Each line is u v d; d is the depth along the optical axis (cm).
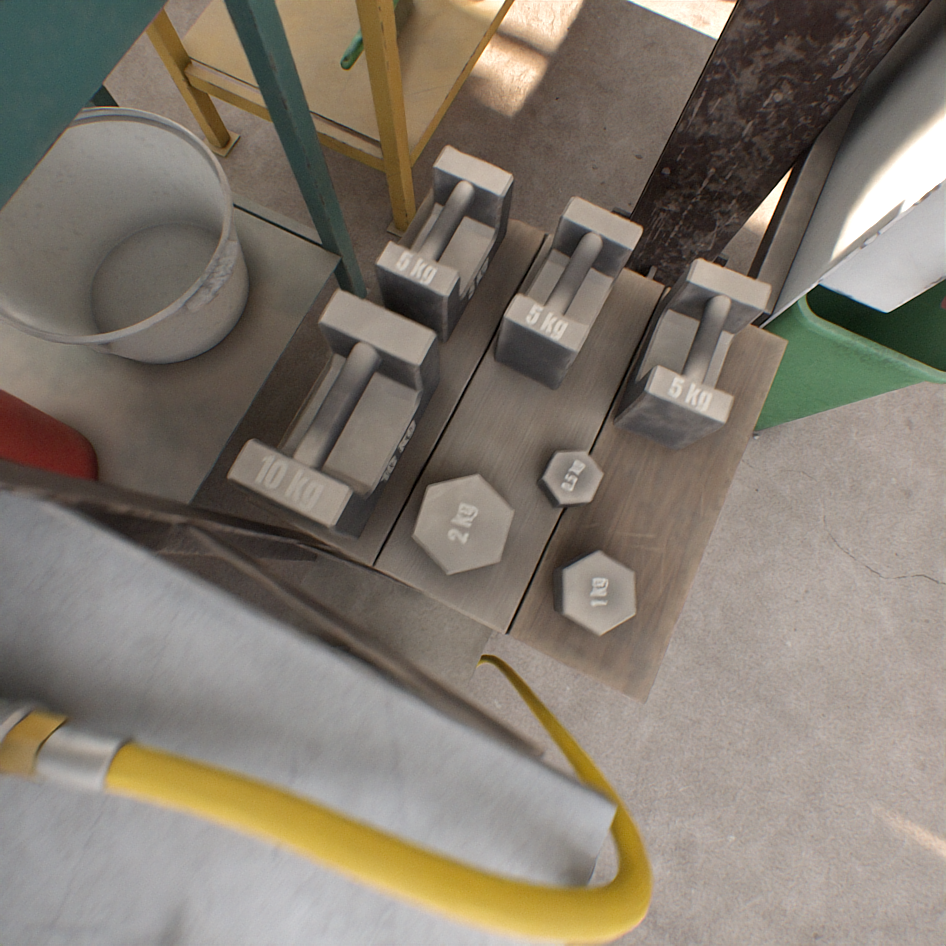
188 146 78.2
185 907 17.4
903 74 50.0
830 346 73.9
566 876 17.8
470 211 48.0
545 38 130.9
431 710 18.8
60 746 16.5
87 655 18.9
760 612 102.7
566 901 16.1
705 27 132.6
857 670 100.8
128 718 18.5
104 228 90.9
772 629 102.1
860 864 93.9
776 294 53.8
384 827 18.0
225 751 18.4
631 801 95.2
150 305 91.6
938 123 38.7
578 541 47.1
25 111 39.4
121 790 16.4
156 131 78.8
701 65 130.1
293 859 17.7
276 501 36.8
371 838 15.7
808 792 96.2
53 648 19.0
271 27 56.3
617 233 44.1
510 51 129.8
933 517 107.4
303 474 37.0
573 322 42.3
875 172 45.4
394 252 43.3
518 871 17.8
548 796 18.3
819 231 51.6
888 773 97.1
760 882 93.0
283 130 68.7
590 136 125.1
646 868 20.5
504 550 46.8
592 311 48.0
